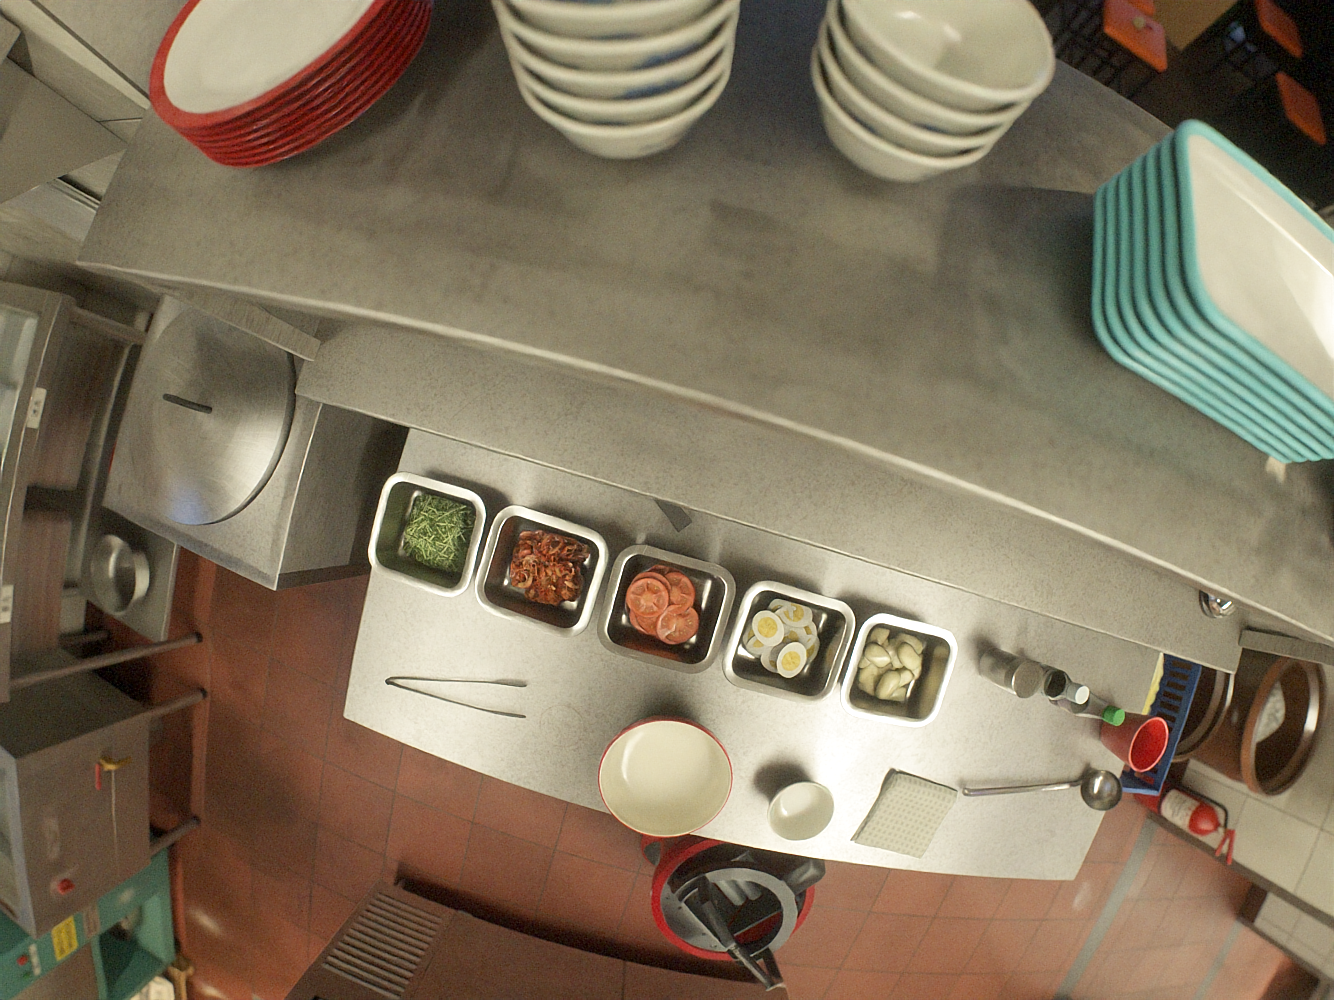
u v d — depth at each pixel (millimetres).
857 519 606
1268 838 1021
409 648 782
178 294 369
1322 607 259
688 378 262
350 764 1570
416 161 265
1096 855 1556
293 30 215
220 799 1565
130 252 265
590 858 1564
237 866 1559
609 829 1566
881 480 607
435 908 1404
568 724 780
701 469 607
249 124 214
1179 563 260
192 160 267
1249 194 186
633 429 608
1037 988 1542
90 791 1020
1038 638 781
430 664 782
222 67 215
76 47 196
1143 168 209
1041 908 1553
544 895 1561
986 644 781
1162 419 262
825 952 1553
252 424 689
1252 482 261
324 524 815
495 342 264
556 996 1197
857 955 1553
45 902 815
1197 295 175
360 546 957
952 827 775
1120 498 261
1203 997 1528
